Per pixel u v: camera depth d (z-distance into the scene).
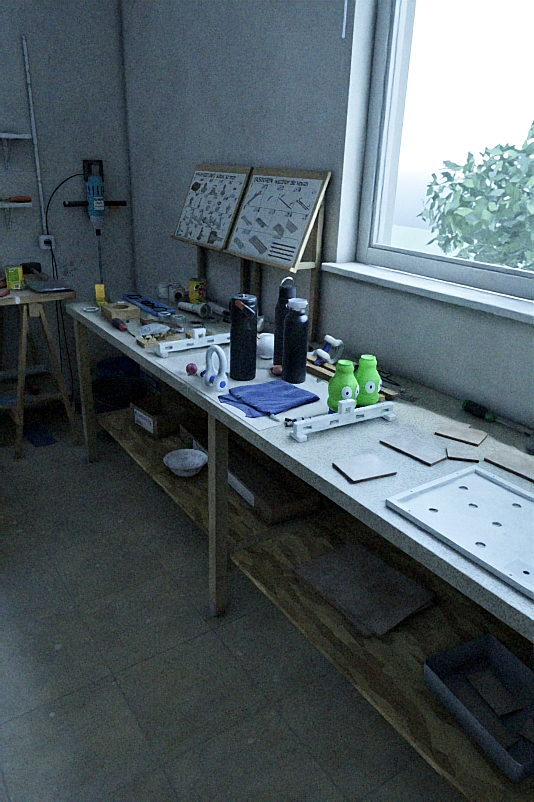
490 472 1.303
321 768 1.485
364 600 1.685
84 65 3.015
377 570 1.810
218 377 1.671
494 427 1.526
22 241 3.128
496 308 1.500
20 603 1.992
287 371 1.761
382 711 1.377
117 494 2.644
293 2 1.964
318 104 1.958
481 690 1.421
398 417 1.568
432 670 1.400
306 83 1.987
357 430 1.485
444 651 1.455
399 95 1.816
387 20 1.768
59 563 2.191
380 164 1.909
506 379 1.567
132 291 3.560
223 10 2.295
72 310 2.551
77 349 2.700
